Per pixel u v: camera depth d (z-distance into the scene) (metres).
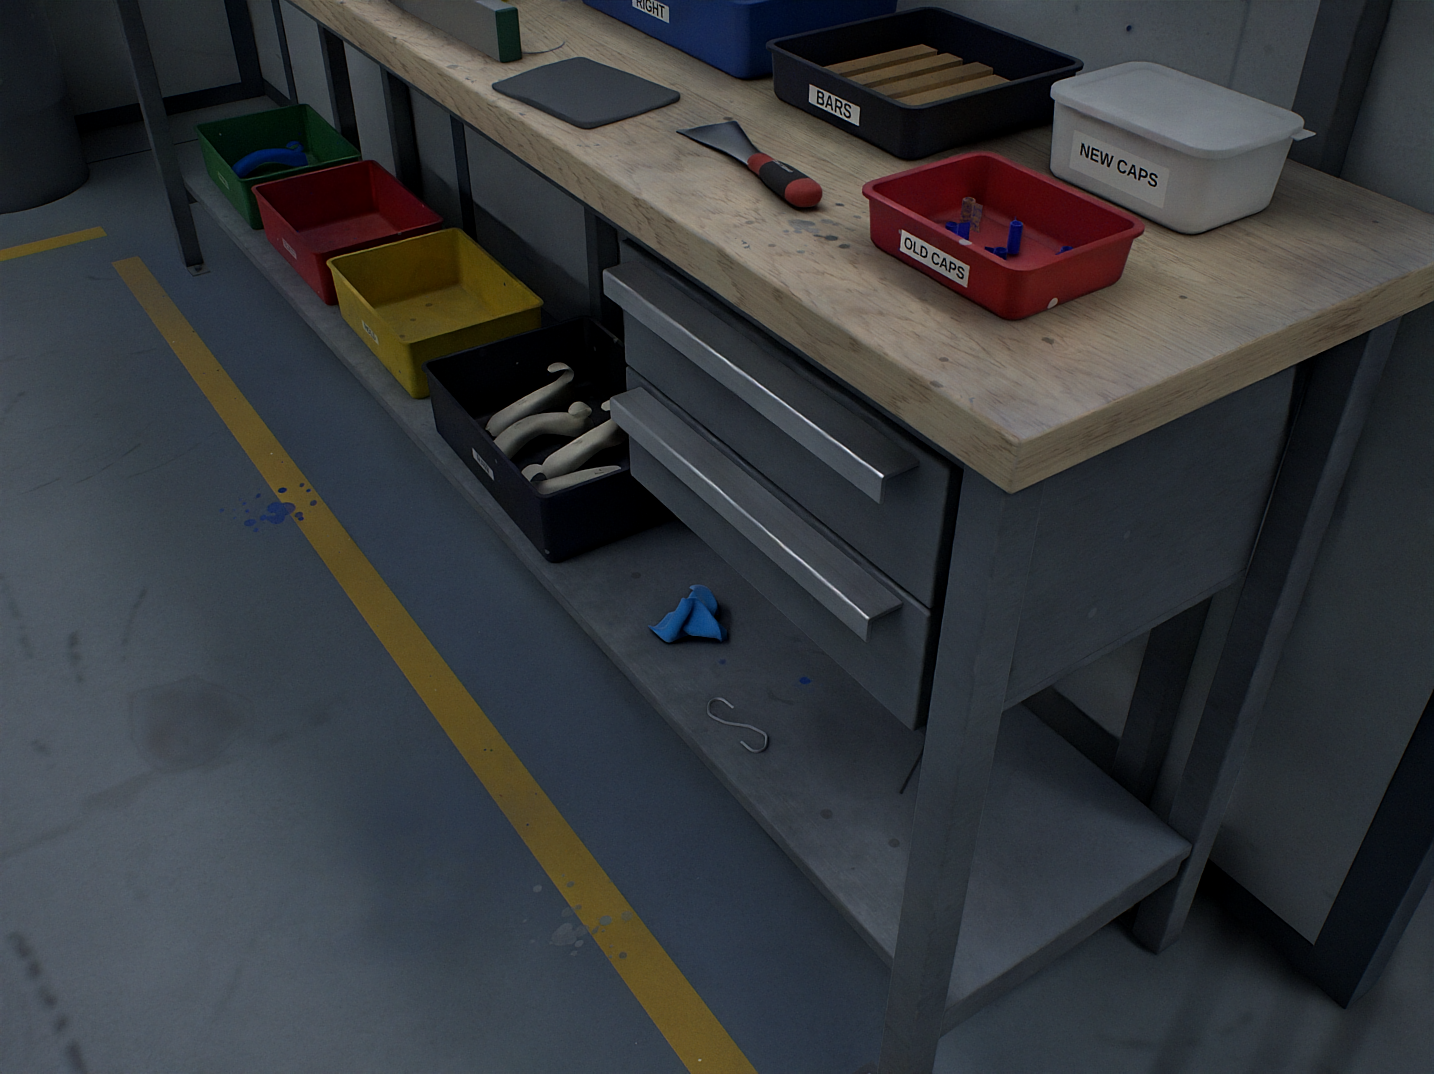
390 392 2.146
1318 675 1.359
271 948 1.552
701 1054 1.447
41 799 1.730
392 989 1.510
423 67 1.333
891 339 0.877
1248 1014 1.486
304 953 1.547
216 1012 1.486
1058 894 1.374
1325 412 1.101
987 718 1.001
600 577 1.778
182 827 1.694
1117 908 1.408
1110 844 1.425
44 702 1.870
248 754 1.794
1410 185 1.098
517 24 1.294
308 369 2.590
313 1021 1.478
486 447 1.851
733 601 1.739
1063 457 0.818
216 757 1.789
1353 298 0.928
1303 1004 1.496
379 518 2.211
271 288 2.857
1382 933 1.404
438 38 1.370
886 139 1.116
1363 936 1.428
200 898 1.608
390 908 1.598
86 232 3.077
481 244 2.835
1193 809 1.406
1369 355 1.056
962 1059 1.443
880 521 0.991
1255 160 0.986
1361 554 1.265
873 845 1.424
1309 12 1.119
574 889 1.620
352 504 2.242
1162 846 1.423
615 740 1.816
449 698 1.878
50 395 2.514
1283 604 1.218
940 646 0.979
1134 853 1.415
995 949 1.321
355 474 2.311
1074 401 0.817
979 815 1.080
